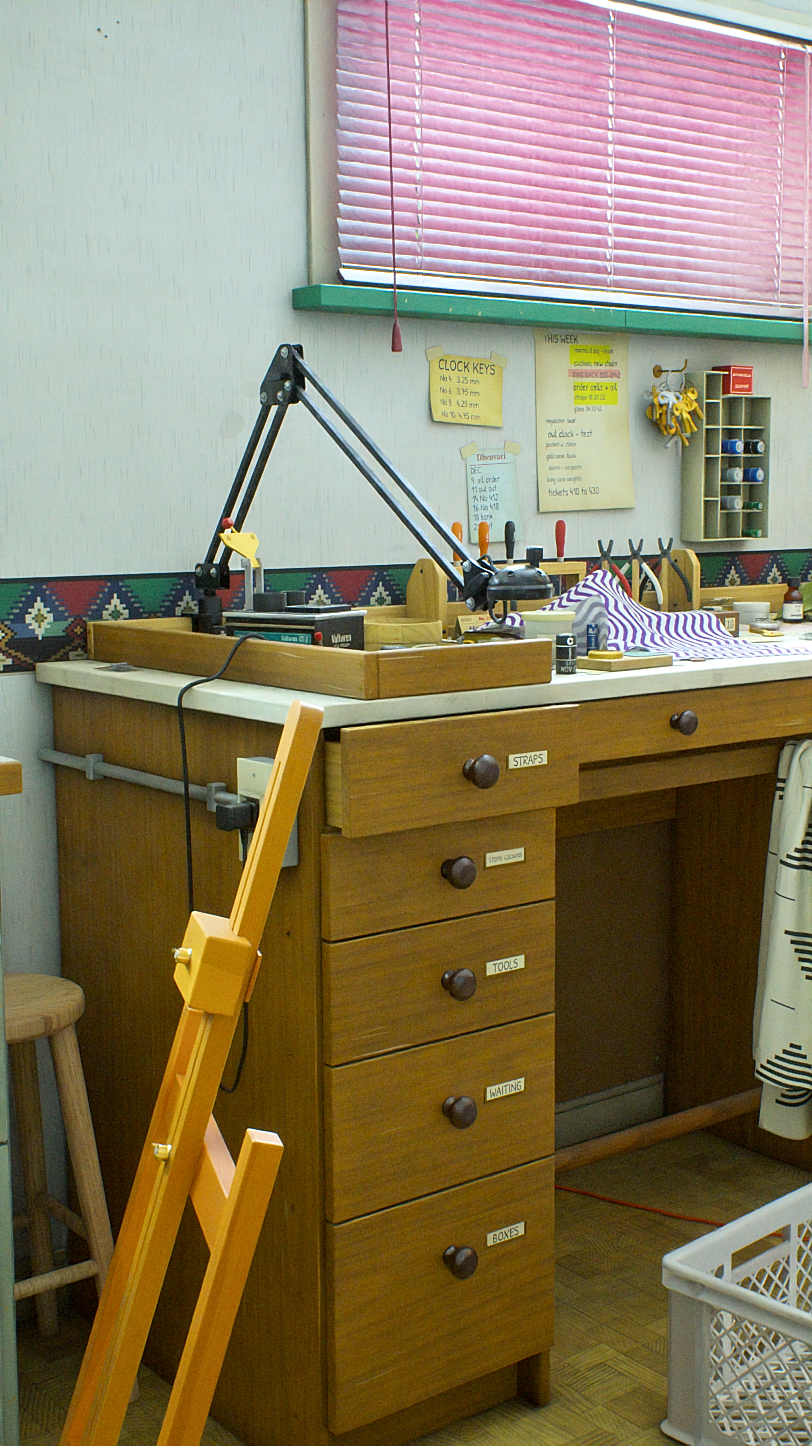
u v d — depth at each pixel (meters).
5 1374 1.759
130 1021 2.252
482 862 2.010
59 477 2.341
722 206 2.999
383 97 2.549
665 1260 2.094
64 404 2.335
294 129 2.513
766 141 3.048
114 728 2.218
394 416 2.673
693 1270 2.066
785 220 3.107
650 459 3.020
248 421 2.513
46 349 2.311
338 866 1.883
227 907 2.035
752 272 3.061
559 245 2.786
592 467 2.934
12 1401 1.767
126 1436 2.129
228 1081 2.067
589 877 3.005
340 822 1.873
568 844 2.966
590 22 2.778
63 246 2.312
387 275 2.585
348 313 2.594
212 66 2.422
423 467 2.717
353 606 2.661
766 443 3.134
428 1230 2.015
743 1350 2.220
